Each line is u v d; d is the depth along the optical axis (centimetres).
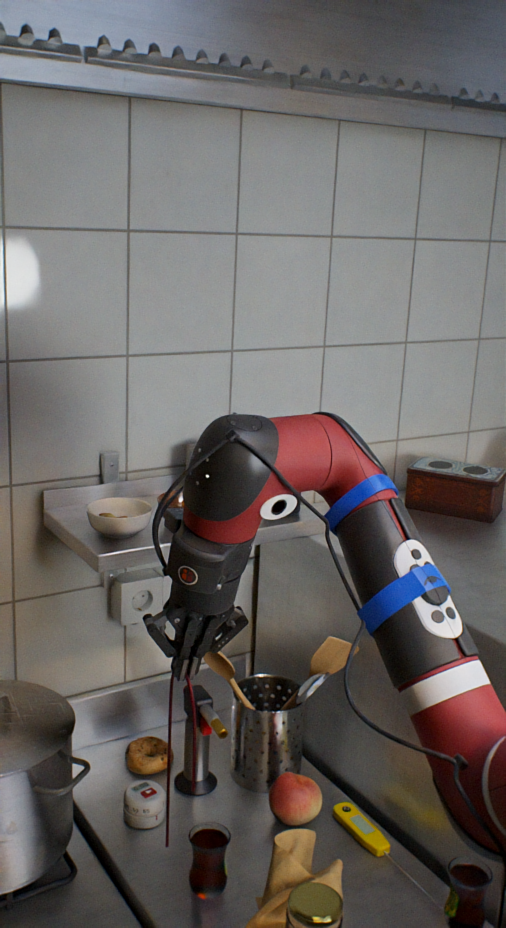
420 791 138.1
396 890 131.1
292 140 155.2
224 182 150.6
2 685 140.2
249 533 96.4
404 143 167.5
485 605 131.8
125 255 144.7
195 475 93.3
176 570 95.9
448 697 88.0
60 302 141.1
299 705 150.3
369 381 177.5
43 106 132.4
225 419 92.7
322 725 159.1
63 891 131.2
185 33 136.4
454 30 161.9
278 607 167.5
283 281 161.4
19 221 134.7
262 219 156.0
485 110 168.4
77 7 127.4
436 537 159.1
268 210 156.2
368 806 149.9
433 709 88.4
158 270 148.3
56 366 143.4
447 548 154.0
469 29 163.5
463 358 189.1
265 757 149.6
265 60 144.3
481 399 194.9
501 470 172.7
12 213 133.9
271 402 166.6
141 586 156.3
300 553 159.4
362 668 147.4
